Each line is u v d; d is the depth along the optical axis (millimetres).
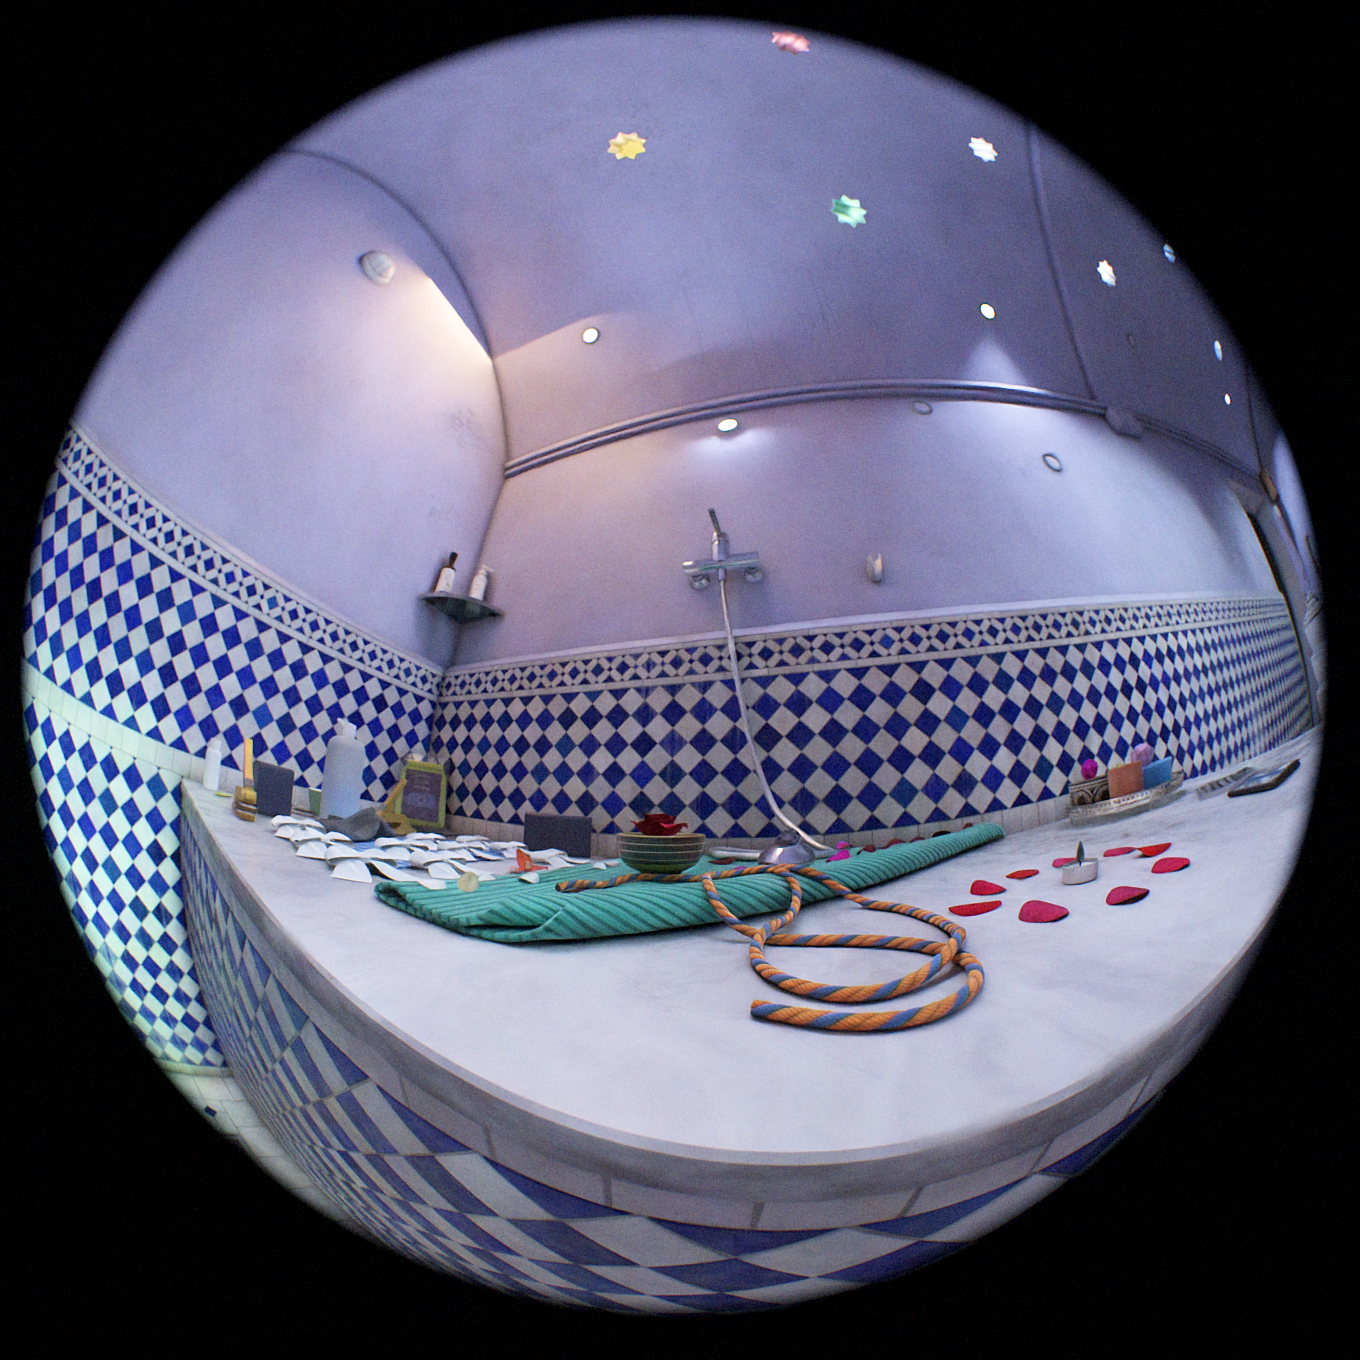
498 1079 75
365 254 598
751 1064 97
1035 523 843
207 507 431
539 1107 66
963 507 938
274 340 452
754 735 866
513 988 153
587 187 795
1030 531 843
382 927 187
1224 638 394
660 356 1372
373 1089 76
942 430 1050
